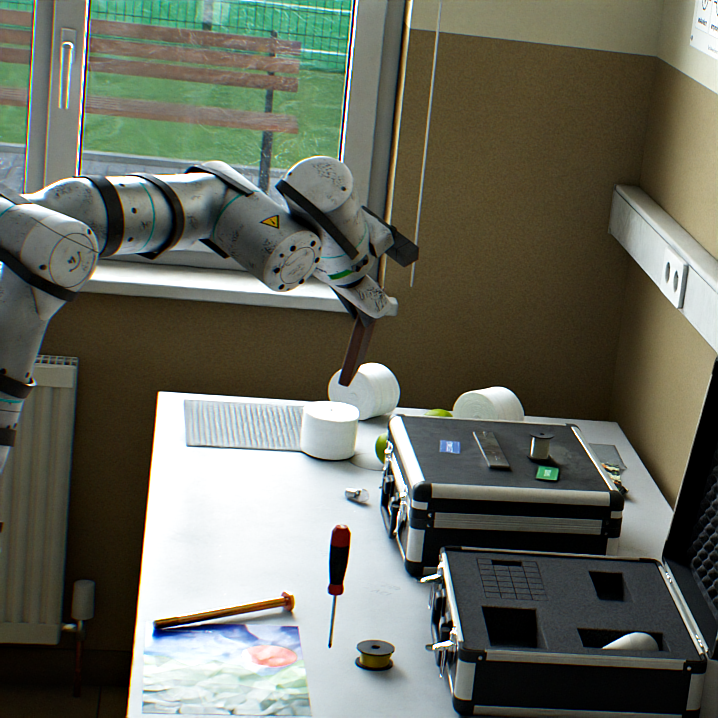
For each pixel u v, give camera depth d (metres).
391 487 3.299
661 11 4.169
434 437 3.332
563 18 4.128
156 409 4.163
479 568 2.934
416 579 2.920
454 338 4.262
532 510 3.133
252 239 2.802
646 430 4.033
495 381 4.308
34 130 4.078
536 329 4.297
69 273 2.510
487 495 3.107
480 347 4.280
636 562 3.047
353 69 4.164
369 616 2.942
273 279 2.806
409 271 4.201
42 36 4.032
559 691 2.667
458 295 4.239
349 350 3.147
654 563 3.054
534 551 3.018
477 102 4.136
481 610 2.777
